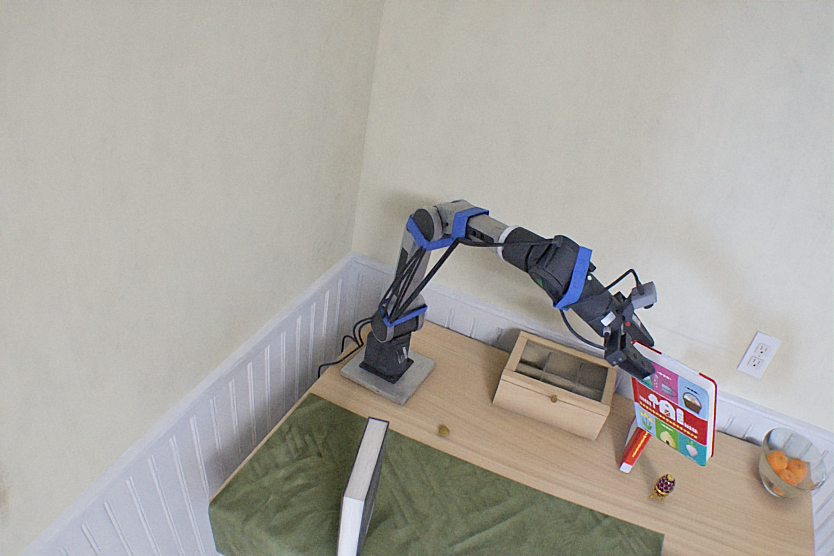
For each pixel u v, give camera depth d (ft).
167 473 3.246
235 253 3.288
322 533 2.980
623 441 3.917
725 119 3.216
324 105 3.613
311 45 3.191
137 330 2.652
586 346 4.340
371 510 2.962
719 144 3.307
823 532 4.171
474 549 3.040
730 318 3.795
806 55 2.771
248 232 3.342
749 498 3.524
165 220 2.599
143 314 2.662
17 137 1.614
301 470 3.323
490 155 4.021
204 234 2.940
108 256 2.299
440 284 4.688
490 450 3.705
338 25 3.366
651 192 3.659
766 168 3.228
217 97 2.619
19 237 1.775
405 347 3.975
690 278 3.804
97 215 2.154
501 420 3.950
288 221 3.745
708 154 3.370
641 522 3.311
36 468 2.138
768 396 3.911
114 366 2.551
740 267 3.602
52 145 1.789
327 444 3.532
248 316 3.676
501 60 3.664
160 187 2.481
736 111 3.159
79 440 2.412
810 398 3.748
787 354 3.699
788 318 3.585
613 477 3.620
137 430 2.869
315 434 3.583
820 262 3.305
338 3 3.256
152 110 2.240
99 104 1.939
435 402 4.005
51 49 1.602
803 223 3.257
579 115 3.628
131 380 2.711
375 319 3.868
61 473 2.319
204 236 2.946
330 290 4.742
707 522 3.330
